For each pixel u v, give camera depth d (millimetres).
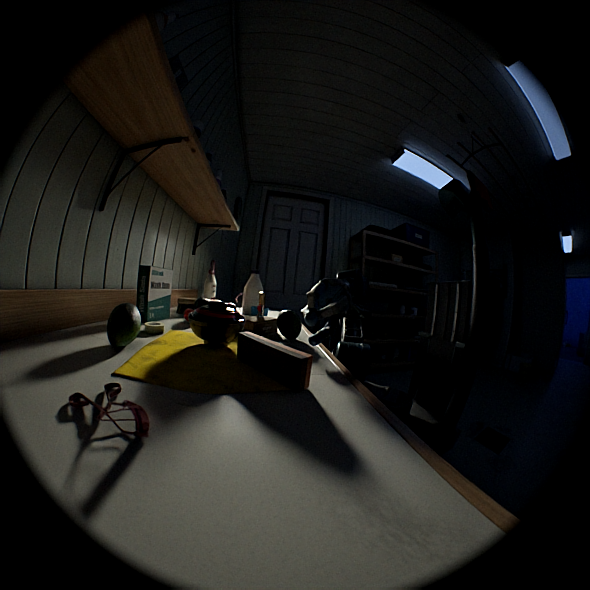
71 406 56
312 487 79
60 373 78
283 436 136
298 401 202
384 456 104
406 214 2694
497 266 2036
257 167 1994
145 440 82
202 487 63
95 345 189
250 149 1631
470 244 2694
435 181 1514
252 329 478
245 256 2361
